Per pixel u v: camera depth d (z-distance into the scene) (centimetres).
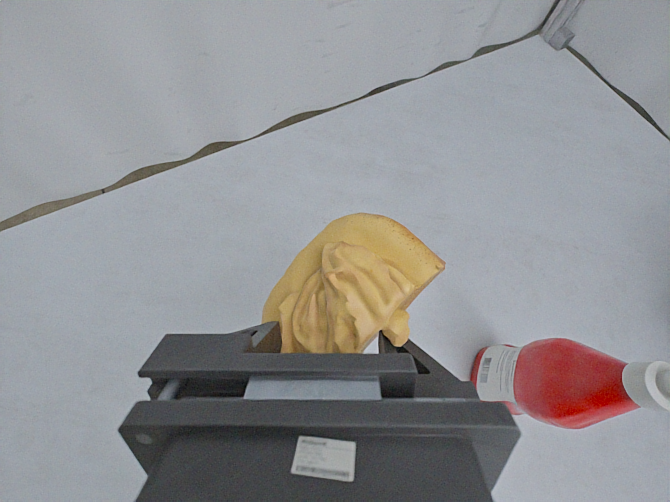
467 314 40.7
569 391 23.2
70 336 36.3
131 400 34.3
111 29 29.1
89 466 31.9
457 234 45.1
